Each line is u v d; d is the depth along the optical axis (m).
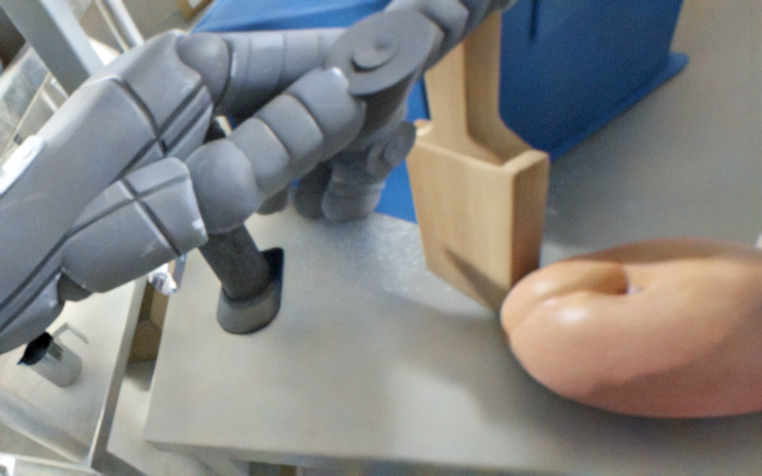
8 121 0.448
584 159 0.234
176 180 0.073
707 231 0.185
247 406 0.300
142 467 0.818
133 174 0.076
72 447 0.476
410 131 0.085
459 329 0.233
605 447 0.173
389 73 0.059
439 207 0.207
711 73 0.214
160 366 0.385
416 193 0.218
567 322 0.155
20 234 0.083
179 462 0.764
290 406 0.278
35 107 2.439
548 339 0.162
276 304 0.325
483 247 0.196
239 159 0.070
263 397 0.295
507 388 0.205
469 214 0.190
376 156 0.088
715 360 0.129
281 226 0.371
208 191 0.072
